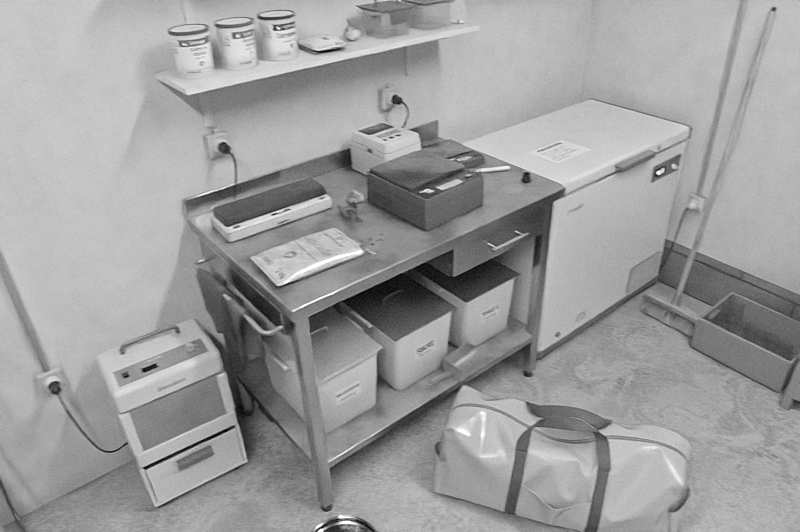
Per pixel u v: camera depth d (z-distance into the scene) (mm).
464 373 2257
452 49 2496
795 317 2699
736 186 2702
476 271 2432
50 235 1800
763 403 2457
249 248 1870
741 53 2484
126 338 2092
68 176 1766
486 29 2570
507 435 1959
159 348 1984
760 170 2594
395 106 2430
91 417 2126
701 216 2886
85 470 2194
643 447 1866
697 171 2822
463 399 2082
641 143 2541
